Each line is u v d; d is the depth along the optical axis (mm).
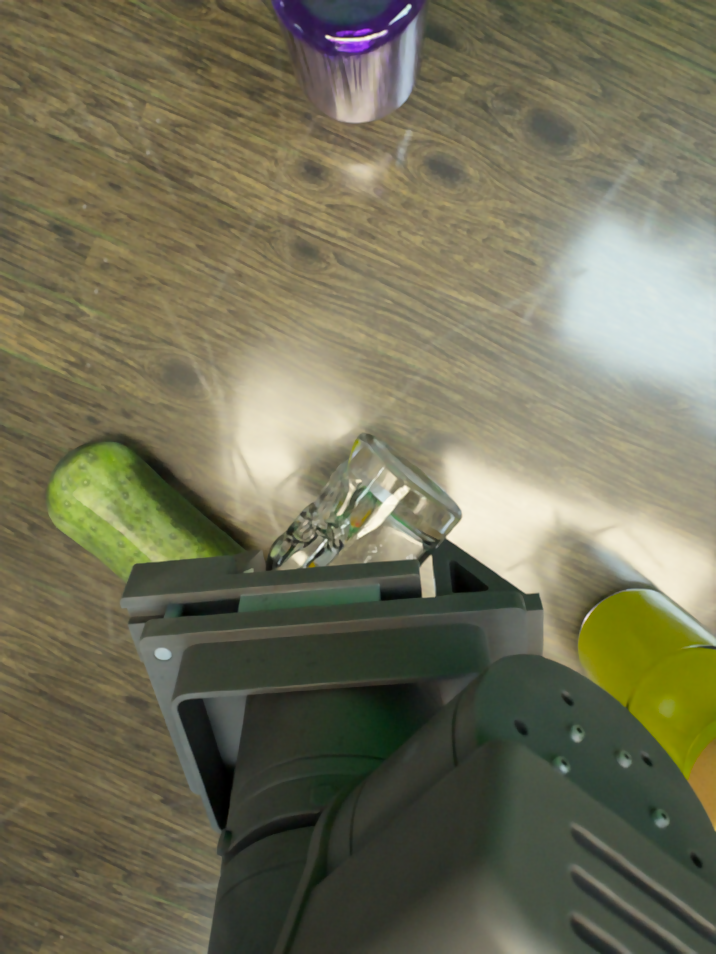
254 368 450
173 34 427
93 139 436
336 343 446
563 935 94
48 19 428
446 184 432
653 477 450
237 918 165
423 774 132
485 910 93
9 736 486
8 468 463
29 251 445
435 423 450
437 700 225
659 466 449
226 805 246
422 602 219
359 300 442
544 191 431
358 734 194
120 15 426
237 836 184
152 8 425
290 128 431
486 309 440
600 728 148
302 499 459
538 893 96
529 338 442
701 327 437
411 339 444
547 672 151
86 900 499
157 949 502
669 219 430
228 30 425
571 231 433
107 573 469
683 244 432
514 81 424
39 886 499
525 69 423
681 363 441
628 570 458
